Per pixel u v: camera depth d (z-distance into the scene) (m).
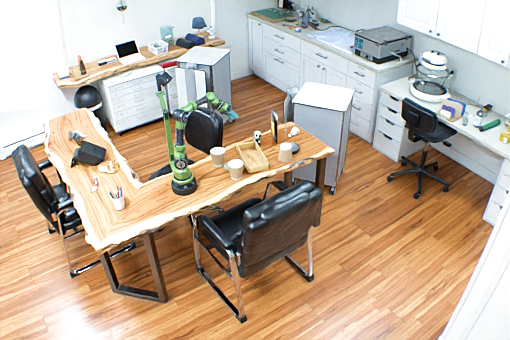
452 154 4.423
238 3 5.464
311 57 4.876
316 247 3.461
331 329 2.825
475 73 3.859
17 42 4.115
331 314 2.928
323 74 4.810
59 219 2.866
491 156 4.015
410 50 4.261
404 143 4.306
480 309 2.240
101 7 4.523
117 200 2.622
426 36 4.191
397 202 3.893
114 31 4.764
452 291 3.034
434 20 3.610
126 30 4.848
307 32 4.945
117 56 4.748
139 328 2.819
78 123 3.588
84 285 3.107
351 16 4.965
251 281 3.184
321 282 3.167
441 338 2.589
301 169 3.980
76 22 4.432
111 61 4.707
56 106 4.681
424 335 2.737
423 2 3.640
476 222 3.639
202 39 5.055
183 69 4.291
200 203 2.741
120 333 2.775
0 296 2.940
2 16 3.866
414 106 3.514
